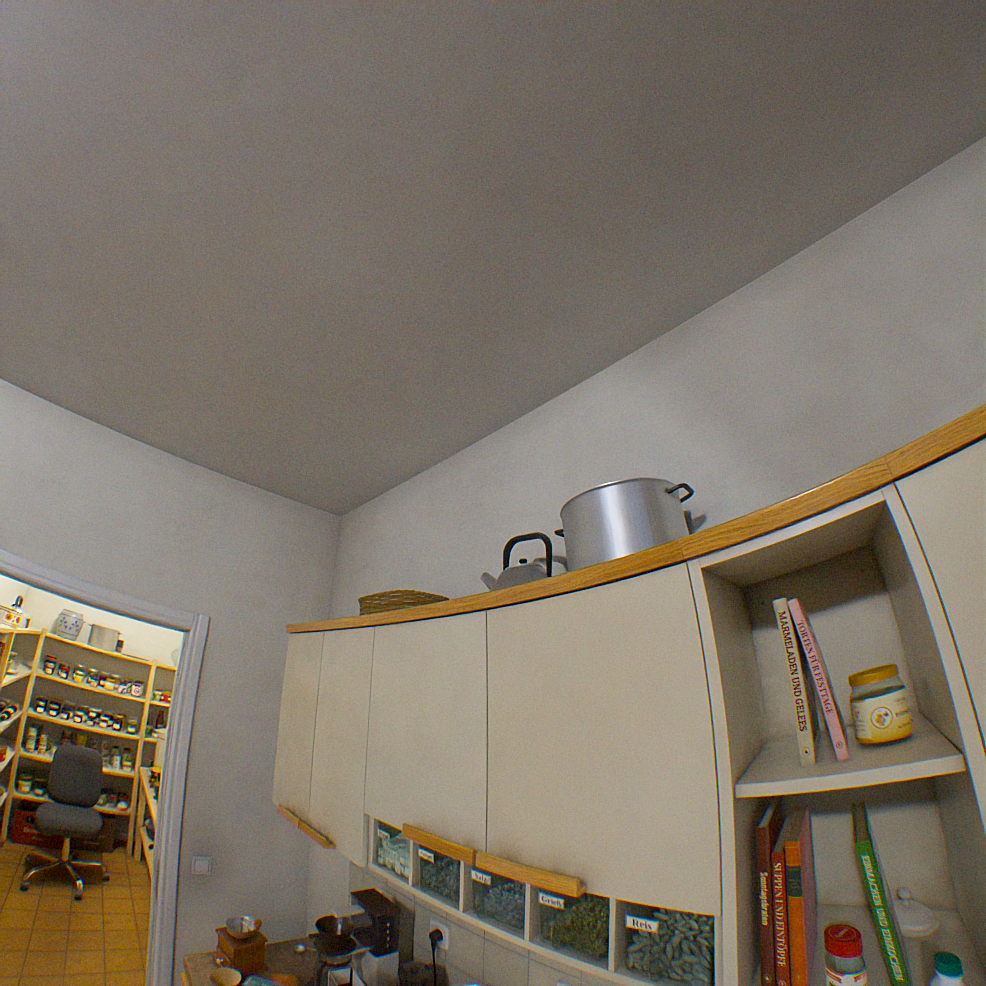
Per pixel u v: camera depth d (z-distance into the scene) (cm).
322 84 58.2
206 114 60.4
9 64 41.3
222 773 122.1
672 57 49.2
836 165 56.7
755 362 81.0
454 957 61.3
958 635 20.6
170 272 91.7
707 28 43.3
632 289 94.3
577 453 115.7
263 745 138.7
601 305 99.5
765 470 71.6
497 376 124.1
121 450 155.3
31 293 91.6
